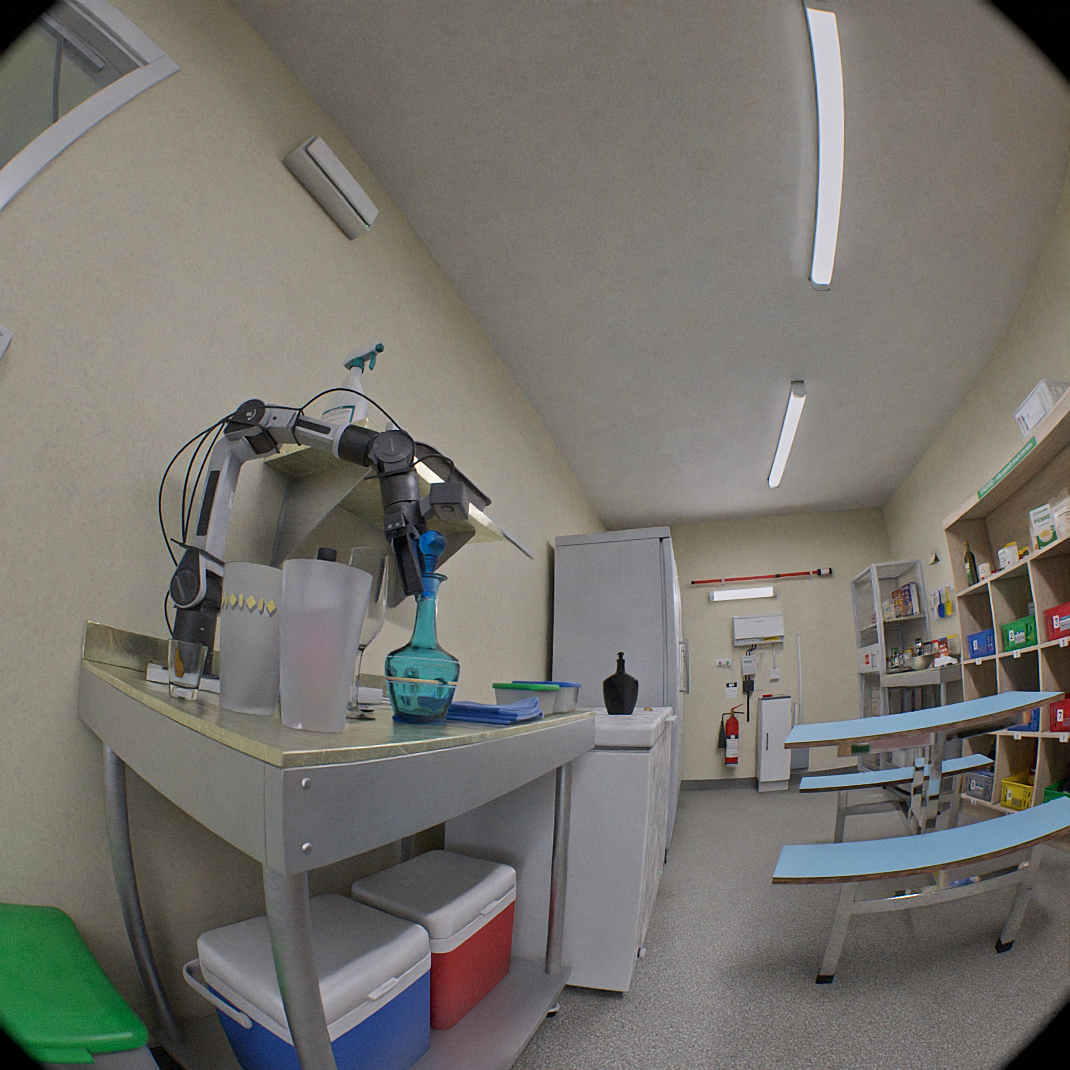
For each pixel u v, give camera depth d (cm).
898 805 126.2
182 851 49.6
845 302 147.7
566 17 60.1
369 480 90.4
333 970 38.1
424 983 49.3
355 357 90.8
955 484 209.2
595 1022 66.4
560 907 82.4
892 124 61.6
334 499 82.3
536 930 91.6
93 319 43.0
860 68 47.6
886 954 58.3
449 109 92.3
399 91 83.9
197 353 65.4
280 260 83.0
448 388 161.2
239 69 51.4
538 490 251.3
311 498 85.2
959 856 49.5
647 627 221.4
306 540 93.4
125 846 35.7
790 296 153.7
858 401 211.8
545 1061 51.1
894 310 141.7
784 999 58.6
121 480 52.1
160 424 59.1
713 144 96.5
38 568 37.1
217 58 43.2
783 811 237.2
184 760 26.7
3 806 21.4
